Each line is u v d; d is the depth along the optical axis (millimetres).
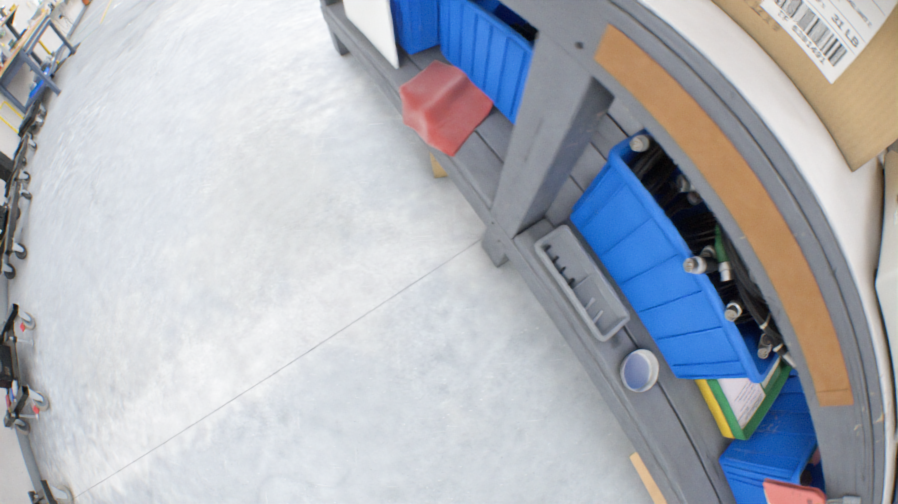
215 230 1081
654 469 634
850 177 145
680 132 243
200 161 1183
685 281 492
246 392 908
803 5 115
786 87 172
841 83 121
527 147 508
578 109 362
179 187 1147
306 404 903
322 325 979
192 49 1472
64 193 1189
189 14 1653
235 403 894
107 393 865
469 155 820
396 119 1211
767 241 202
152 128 1273
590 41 274
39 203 1187
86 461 740
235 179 1147
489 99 860
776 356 388
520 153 537
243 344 956
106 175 1200
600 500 793
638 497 784
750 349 473
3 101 930
